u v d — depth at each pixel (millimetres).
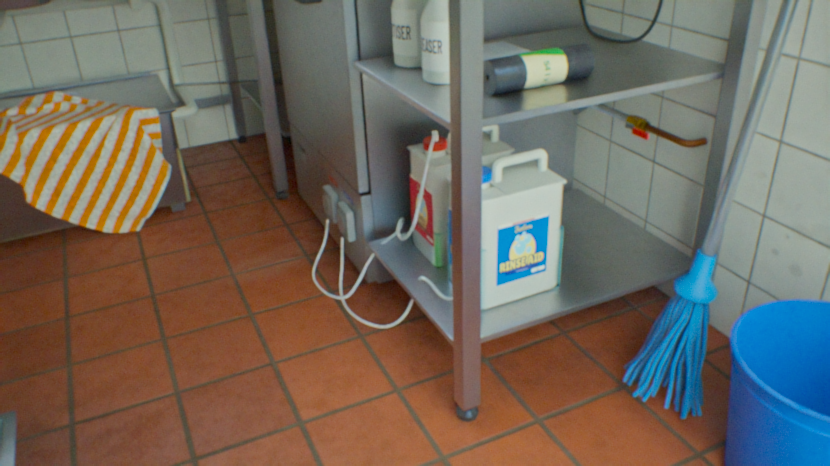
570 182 1824
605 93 1162
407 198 1626
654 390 1289
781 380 1215
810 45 1157
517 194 1259
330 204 1743
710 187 1345
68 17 2263
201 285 1757
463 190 1067
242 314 1638
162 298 1711
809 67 1168
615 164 1699
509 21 1542
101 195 1971
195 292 1729
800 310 1162
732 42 1217
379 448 1251
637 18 1512
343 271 1790
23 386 1438
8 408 1380
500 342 1507
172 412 1353
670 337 1241
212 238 1974
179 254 1901
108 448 1275
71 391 1419
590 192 1819
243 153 2537
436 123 1573
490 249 1287
